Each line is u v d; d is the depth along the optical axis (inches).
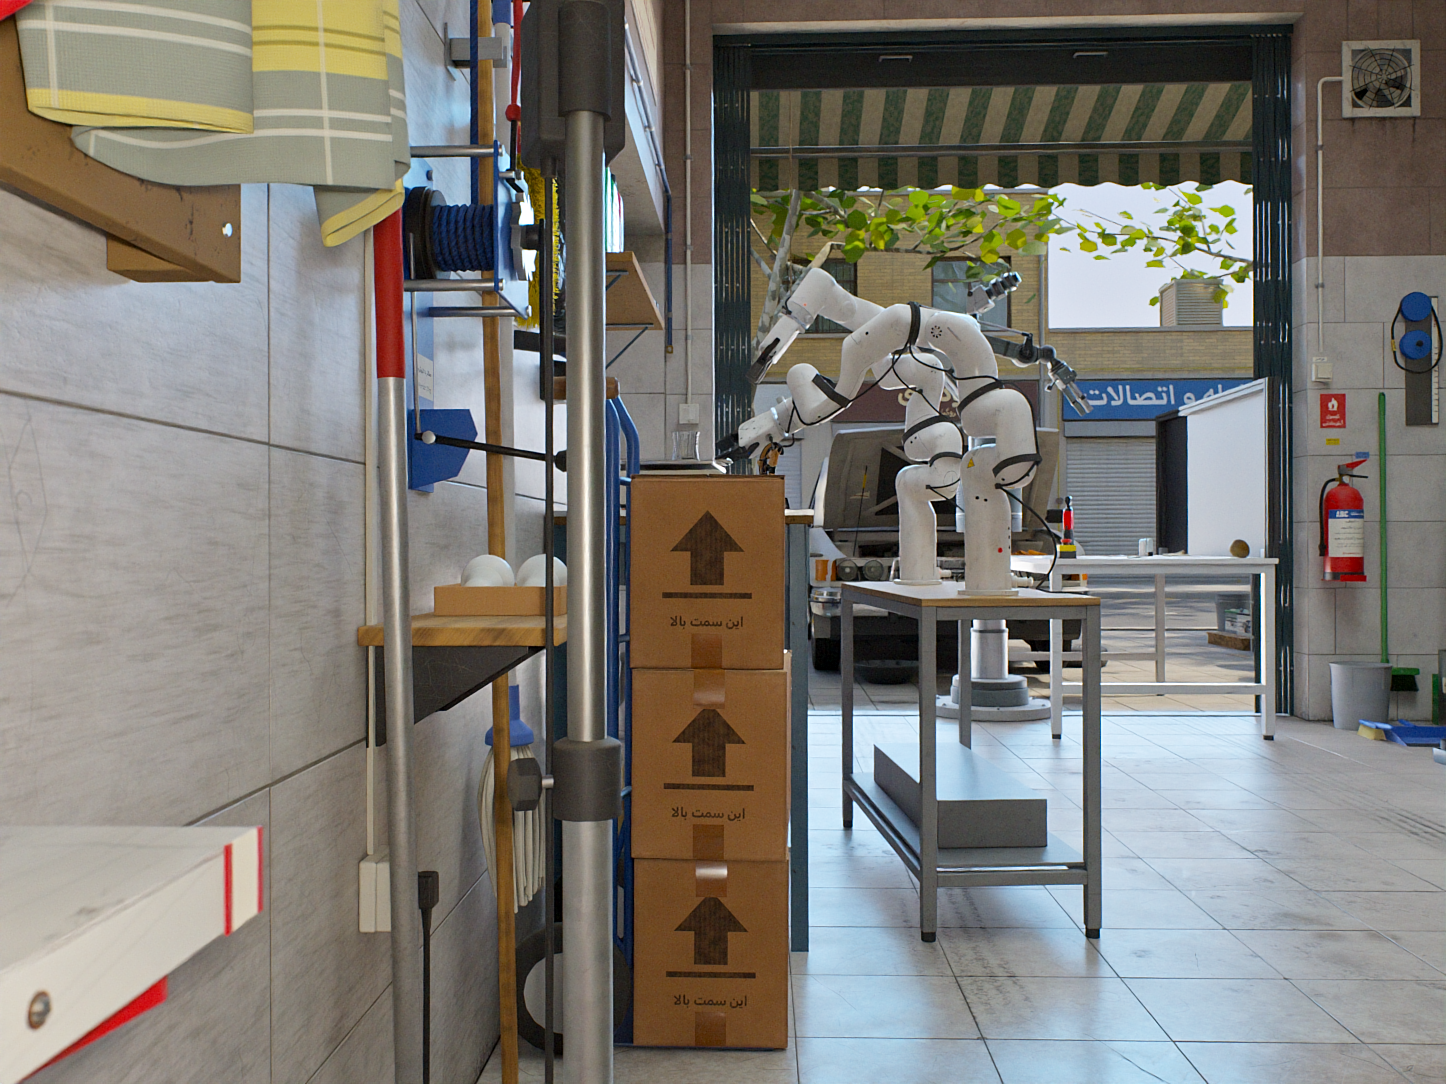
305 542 44.38
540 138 37.80
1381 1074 71.02
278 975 41.69
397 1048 47.76
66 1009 12.94
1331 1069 71.71
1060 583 192.39
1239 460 206.17
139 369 32.53
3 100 22.17
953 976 87.32
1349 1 210.78
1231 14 212.00
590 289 37.41
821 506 317.50
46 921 13.44
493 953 75.19
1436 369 209.76
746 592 74.55
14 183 23.35
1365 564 210.59
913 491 126.21
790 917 101.30
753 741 73.88
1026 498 298.47
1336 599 210.78
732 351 220.09
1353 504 204.10
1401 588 210.38
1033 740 191.33
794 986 85.46
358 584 50.22
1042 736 195.25
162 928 15.03
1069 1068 72.01
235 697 38.38
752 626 74.54
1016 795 101.97
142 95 22.30
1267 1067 72.03
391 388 47.72
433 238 56.13
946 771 112.80
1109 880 111.97
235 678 38.38
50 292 28.46
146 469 32.85
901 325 102.59
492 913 74.94
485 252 56.74
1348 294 210.74
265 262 40.87
